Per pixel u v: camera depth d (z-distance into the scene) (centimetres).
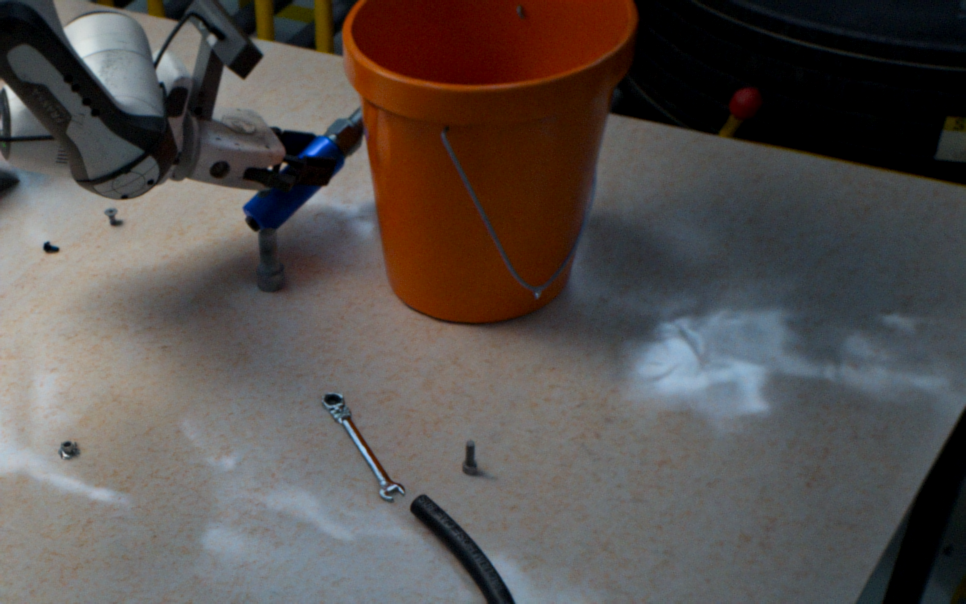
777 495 124.8
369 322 149.4
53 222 170.9
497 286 142.5
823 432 129.5
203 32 145.2
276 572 125.8
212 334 151.3
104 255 164.5
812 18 192.8
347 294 153.3
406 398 140.1
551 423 134.9
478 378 140.8
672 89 216.9
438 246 140.5
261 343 149.2
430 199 136.7
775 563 119.4
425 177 135.1
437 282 144.0
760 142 208.4
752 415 132.2
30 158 143.0
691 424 132.4
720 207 155.9
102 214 170.7
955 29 184.8
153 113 133.3
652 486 127.4
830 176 157.3
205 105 148.3
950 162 192.2
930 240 147.1
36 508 135.6
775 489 125.3
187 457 138.0
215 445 138.7
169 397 144.8
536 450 132.6
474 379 140.8
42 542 132.2
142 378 147.5
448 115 127.7
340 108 181.3
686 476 127.8
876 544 119.4
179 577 126.8
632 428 133.0
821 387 133.7
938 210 150.5
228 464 136.6
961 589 223.9
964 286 141.3
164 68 144.8
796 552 119.9
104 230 168.2
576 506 126.9
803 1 194.9
